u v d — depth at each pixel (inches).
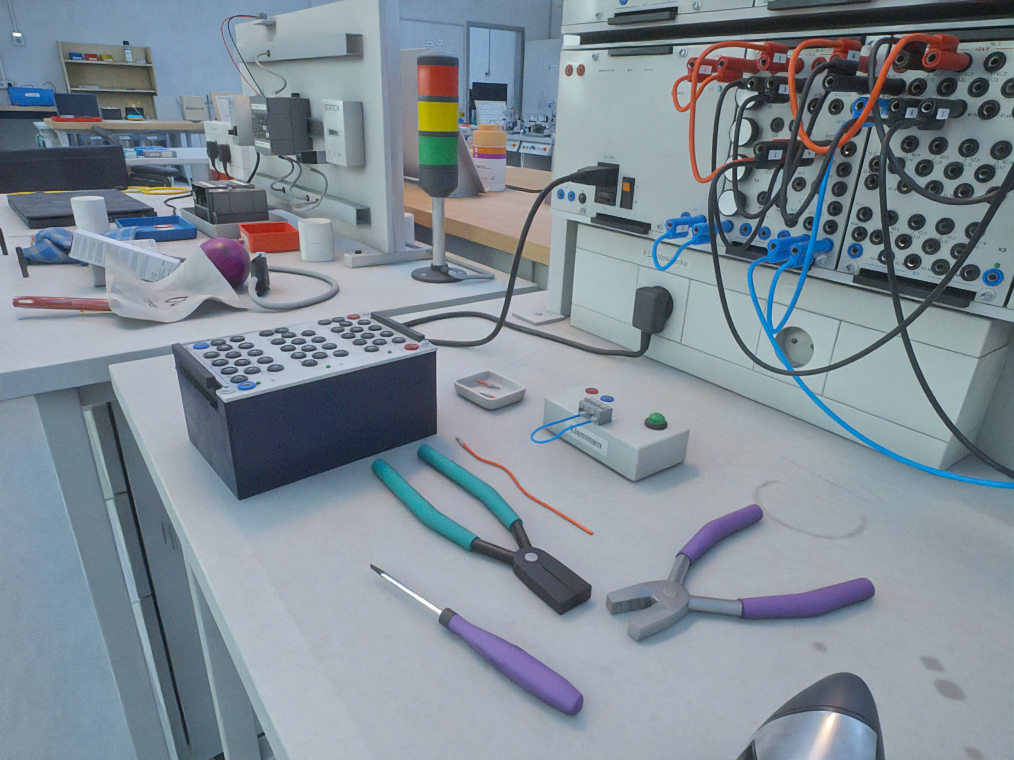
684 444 20.27
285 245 46.21
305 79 47.86
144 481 33.76
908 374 20.47
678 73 23.93
